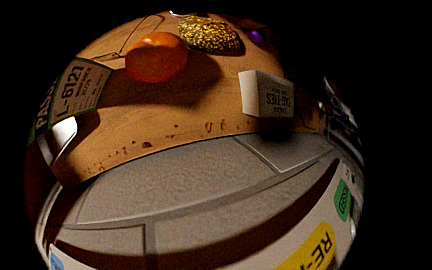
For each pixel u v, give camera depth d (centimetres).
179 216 11.4
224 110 16.7
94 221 11.3
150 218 11.5
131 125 14.8
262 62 8.7
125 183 17.3
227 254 7.5
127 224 11.0
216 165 17.0
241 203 11.2
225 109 16.6
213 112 16.7
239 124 19.2
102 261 6.6
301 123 20.5
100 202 14.4
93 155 15.4
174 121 16.5
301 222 5.9
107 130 13.7
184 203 12.5
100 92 8.1
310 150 17.1
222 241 8.5
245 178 13.9
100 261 6.5
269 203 10.3
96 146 14.6
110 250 8.0
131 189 15.8
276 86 9.4
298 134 26.0
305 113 17.6
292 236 5.4
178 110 15.4
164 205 12.6
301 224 5.8
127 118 13.8
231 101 15.6
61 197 19.2
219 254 7.6
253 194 11.7
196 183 14.6
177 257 7.9
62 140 8.9
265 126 20.3
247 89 12.3
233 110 16.9
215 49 7.0
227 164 16.8
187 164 18.4
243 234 8.5
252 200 11.1
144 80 7.9
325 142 21.2
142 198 14.0
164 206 12.5
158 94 12.7
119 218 11.7
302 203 8.6
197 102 15.0
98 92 7.6
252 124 19.6
